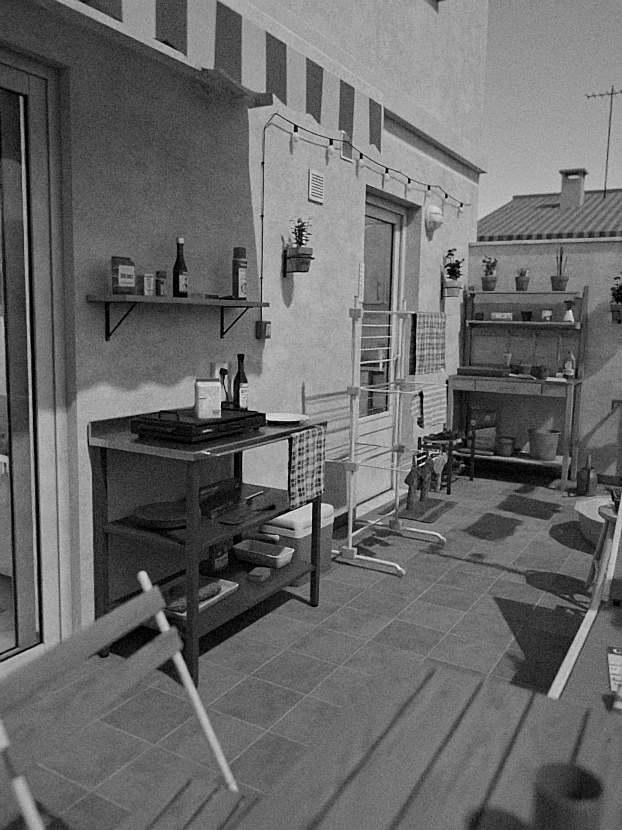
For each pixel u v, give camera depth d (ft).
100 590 8.708
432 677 3.722
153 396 9.451
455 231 19.135
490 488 18.222
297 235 12.231
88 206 8.237
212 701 7.880
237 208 10.697
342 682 8.352
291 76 7.423
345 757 3.029
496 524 14.998
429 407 12.072
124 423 8.912
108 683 3.778
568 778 2.502
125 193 8.717
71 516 8.581
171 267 9.545
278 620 10.020
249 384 11.357
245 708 7.753
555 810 2.313
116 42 8.116
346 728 3.244
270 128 11.268
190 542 7.870
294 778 2.884
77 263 8.168
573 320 18.574
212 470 10.704
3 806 6.138
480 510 16.081
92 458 8.613
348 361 14.298
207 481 10.620
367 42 13.861
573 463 19.171
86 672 8.455
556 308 19.164
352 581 11.568
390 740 3.157
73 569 8.659
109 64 8.330
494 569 12.271
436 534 13.572
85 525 8.605
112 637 3.932
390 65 14.831
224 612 8.691
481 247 20.040
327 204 13.037
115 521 8.835
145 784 6.465
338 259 13.577
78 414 8.367
